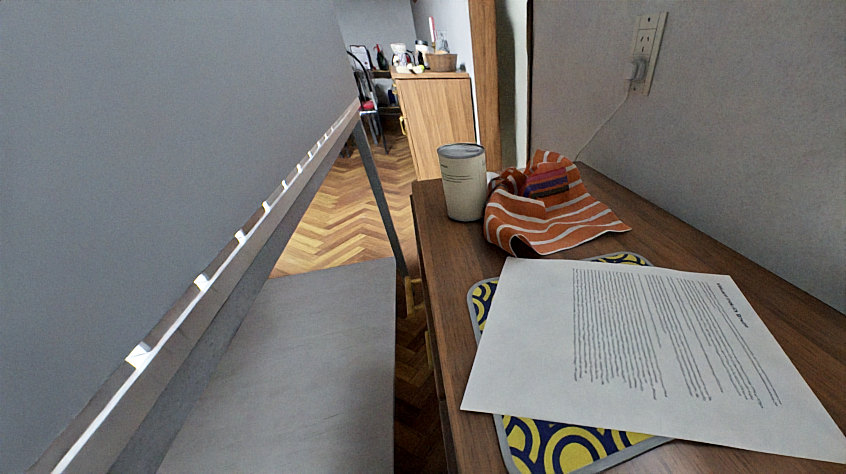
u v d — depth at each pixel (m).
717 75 0.404
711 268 0.376
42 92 0.115
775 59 0.339
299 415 0.680
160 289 0.146
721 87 0.402
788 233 0.364
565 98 0.787
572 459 0.194
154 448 0.143
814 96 0.314
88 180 0.125
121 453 0.129
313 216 1.957
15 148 0.104
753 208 0.397
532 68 0.935
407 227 1.851
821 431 0.214
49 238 0.108
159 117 0.166
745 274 0.367
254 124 0.263
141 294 0.136
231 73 0.244
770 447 0.204
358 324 0.907
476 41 1.501
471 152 0.433
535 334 0.279
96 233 0.123
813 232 0.340
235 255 0.212
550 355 0.260
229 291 0.199
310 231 1.795
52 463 0.101
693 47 0.427
